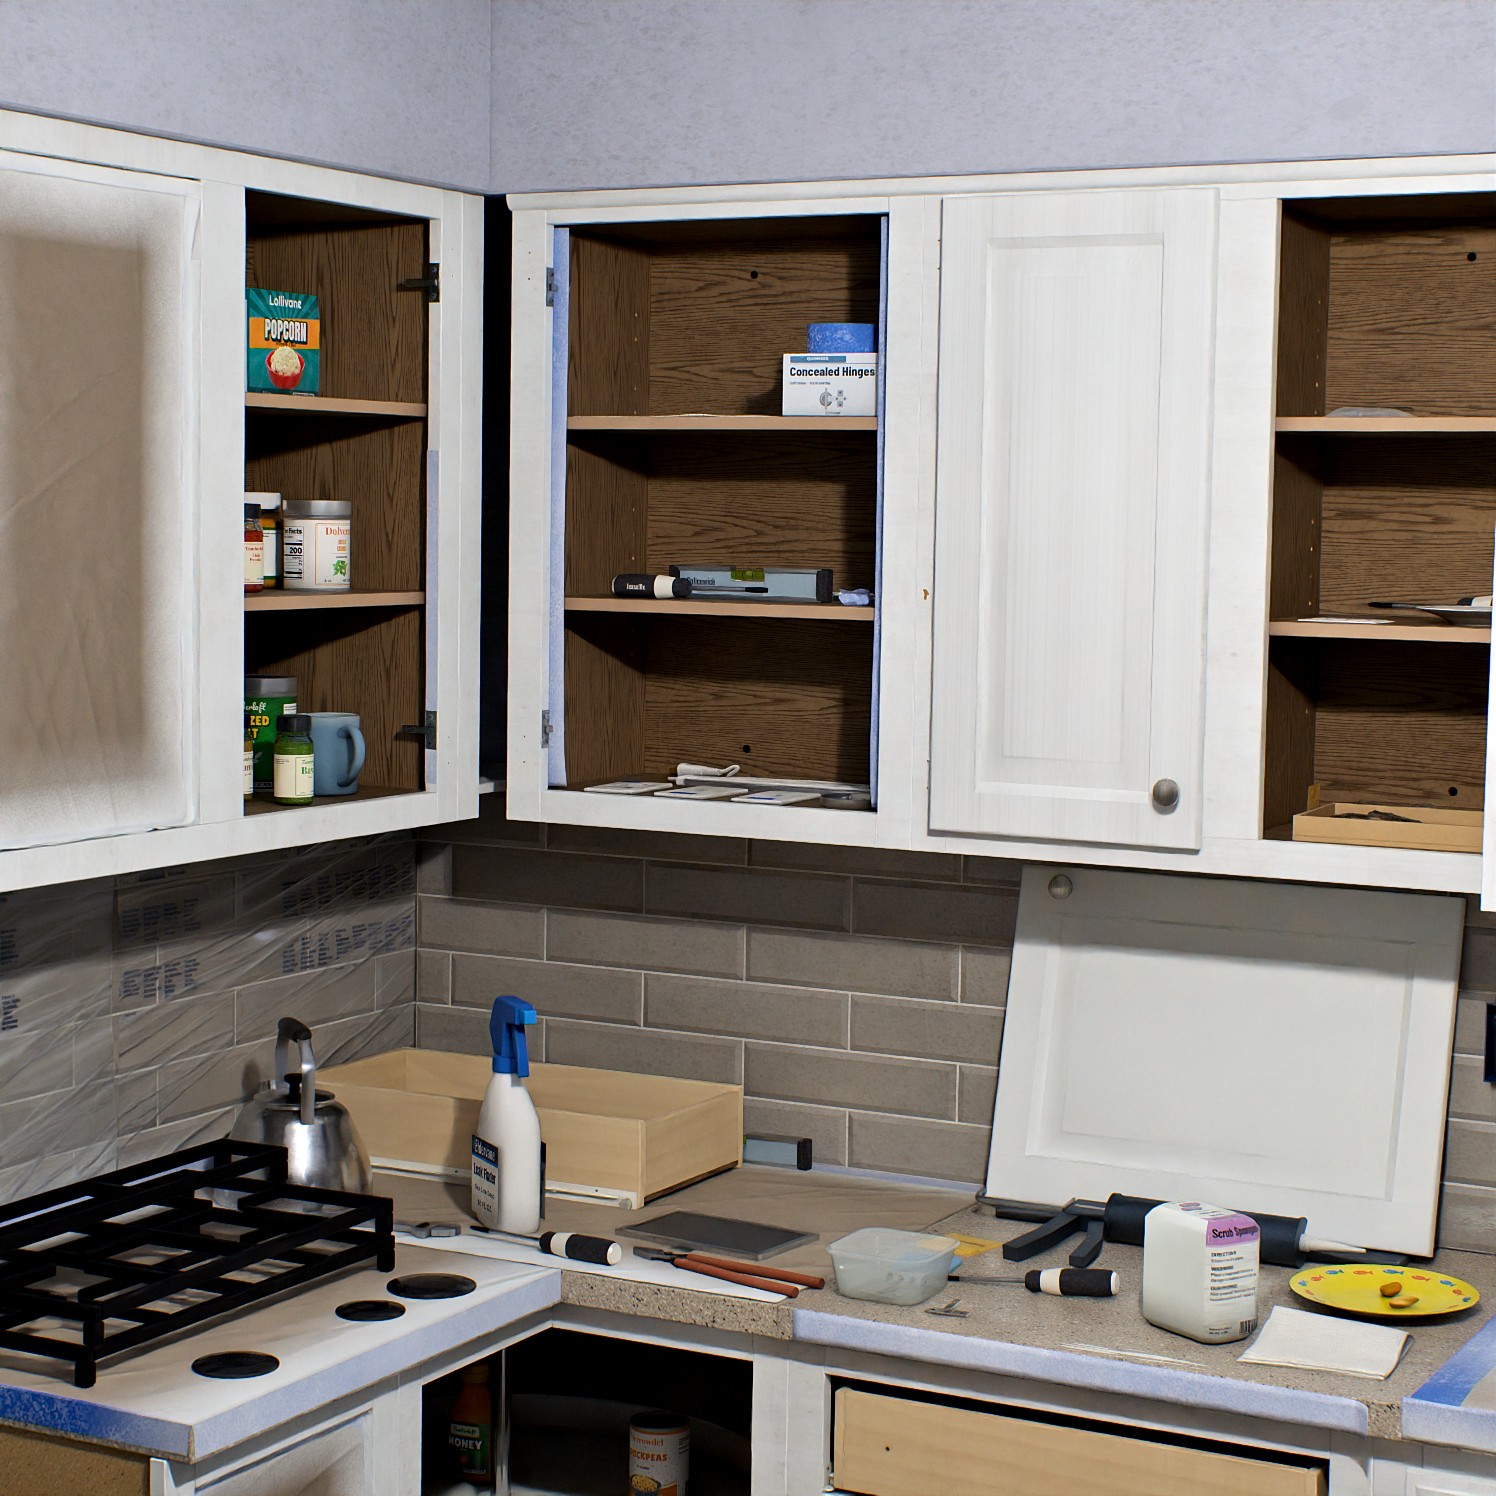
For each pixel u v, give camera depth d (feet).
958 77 10.906
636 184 11.575
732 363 12.643
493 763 13.292
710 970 12.876
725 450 12.686
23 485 9.747
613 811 11.902
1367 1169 11.240
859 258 12.330
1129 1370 9.831
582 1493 12.190
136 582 10.277
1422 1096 11.176
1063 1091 11.845
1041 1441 10.112
